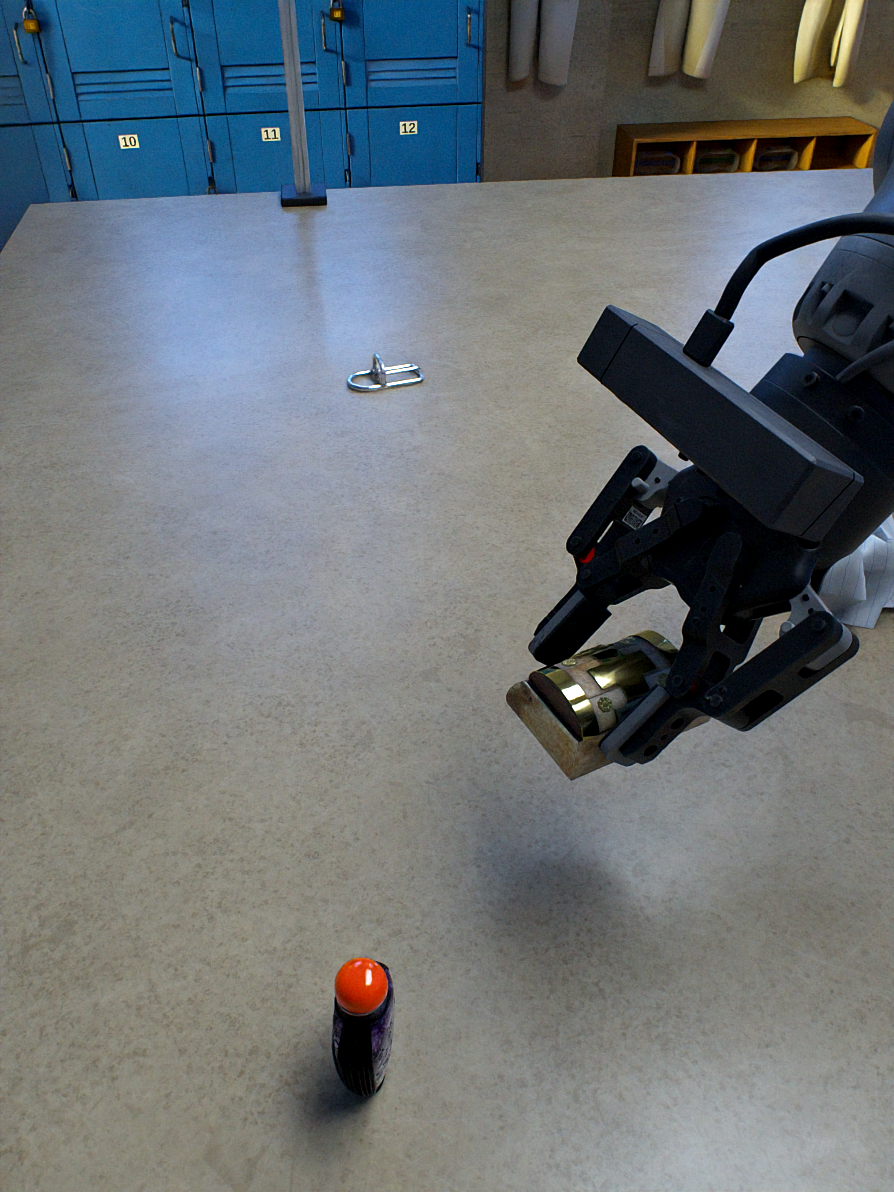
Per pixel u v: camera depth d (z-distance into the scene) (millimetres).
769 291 1043
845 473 303
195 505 730
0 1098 397
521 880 478
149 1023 422
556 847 493
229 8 2494
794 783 524
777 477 302
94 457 783
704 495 407
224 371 899
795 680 363
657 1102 396
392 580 660
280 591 651
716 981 437
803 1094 398
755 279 1068
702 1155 380
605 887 475
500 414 835
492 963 444
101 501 734
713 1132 387
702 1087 401
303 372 896
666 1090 400
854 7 2963
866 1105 394
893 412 353
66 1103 395
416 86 2687
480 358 918
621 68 3140
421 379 878
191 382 882
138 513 722
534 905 467
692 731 554
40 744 547
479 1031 419
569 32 2877
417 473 763
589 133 3198
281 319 987
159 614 633
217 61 2568
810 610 363
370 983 355
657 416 347
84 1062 409
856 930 456
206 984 436
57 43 2480
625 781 526
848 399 351
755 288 1049
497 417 831
